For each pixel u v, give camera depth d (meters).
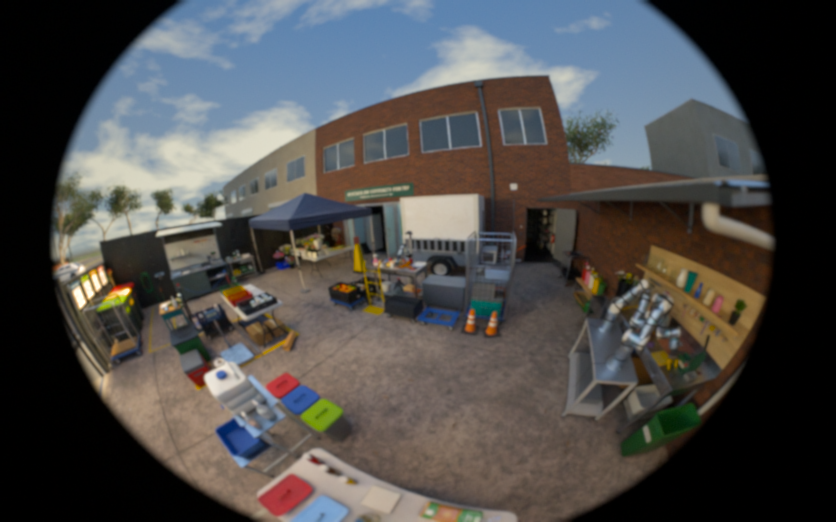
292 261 6.340
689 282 0.677
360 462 0.752
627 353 0.777
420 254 5.582
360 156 7.772
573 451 0.523
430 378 1.900
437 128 6.275
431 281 3.692
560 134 4.513
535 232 8.725
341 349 2.455
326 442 0.926
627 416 0.517
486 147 5.671
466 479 0.552
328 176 8.803
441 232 5.175
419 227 5.414
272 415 0.639
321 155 8.752
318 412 0.987
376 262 3.955
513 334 2.578
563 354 1.882
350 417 1.289
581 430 0.713
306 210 4.848
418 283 4.986
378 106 6.859
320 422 0.888
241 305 2.254
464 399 1.521
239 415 0.548
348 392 1.649
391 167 7.286
